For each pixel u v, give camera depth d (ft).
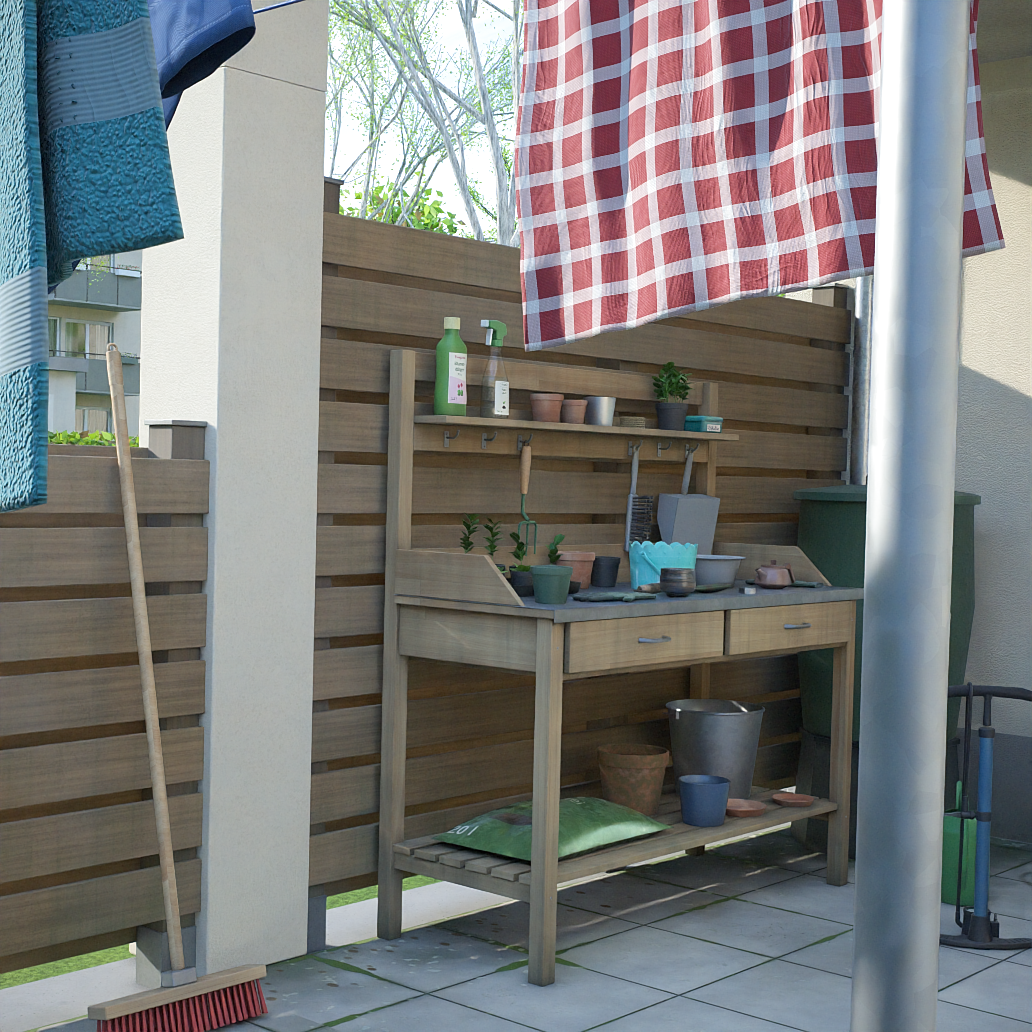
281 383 12.221
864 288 18.175
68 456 10.955
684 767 15.260
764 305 17.289
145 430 12.379
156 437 11.794
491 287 14.056
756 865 15.977
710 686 16.797
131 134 2.304
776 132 4.040
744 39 4.058
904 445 2.562
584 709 15.243
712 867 15.850
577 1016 11.352
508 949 12.921
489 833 12.842
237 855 12.074
